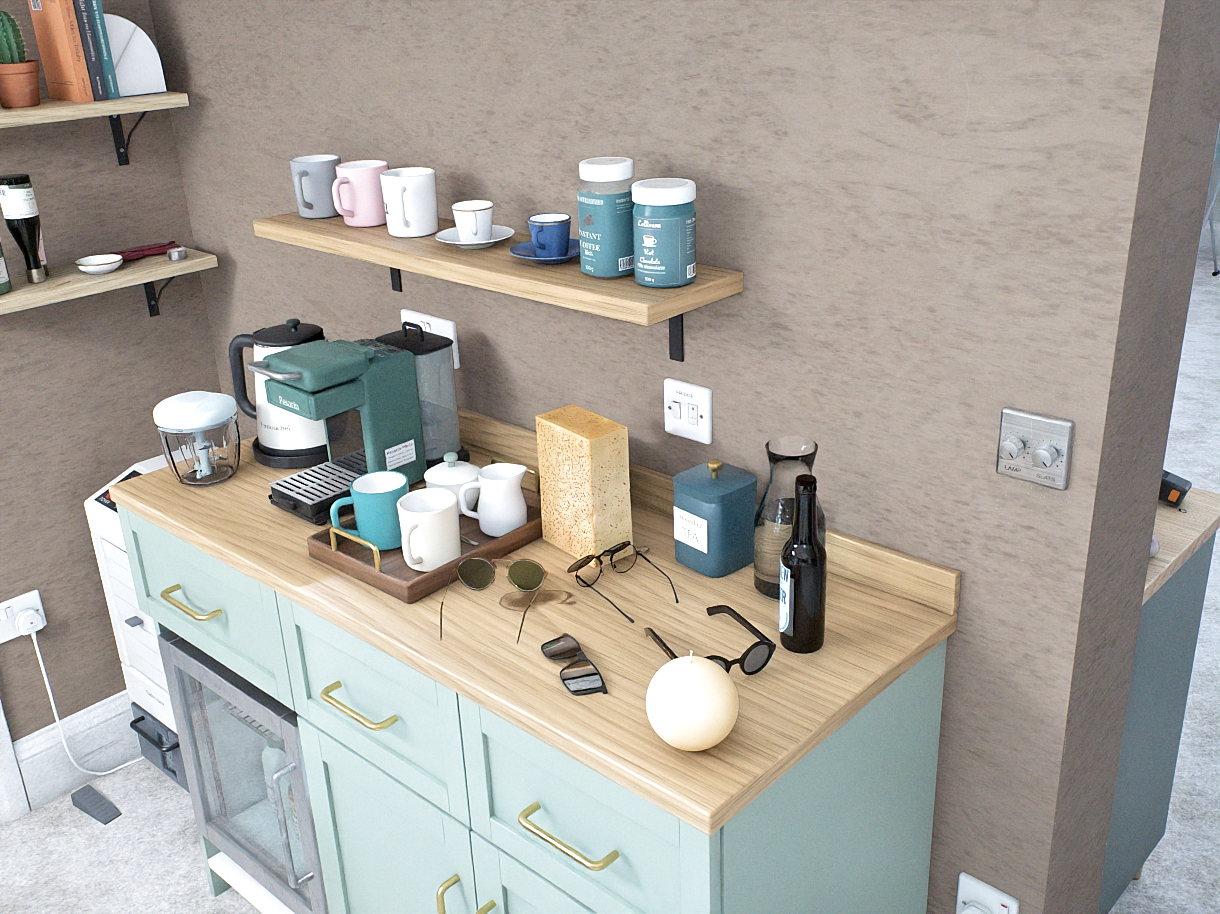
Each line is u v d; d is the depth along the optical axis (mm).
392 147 2055
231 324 2636
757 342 1643
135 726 2600
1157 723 2088
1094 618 1484
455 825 1590
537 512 1860
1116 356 1318
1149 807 2187
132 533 2039
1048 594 1459
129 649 2592
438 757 1579
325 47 2094
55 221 2408
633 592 1631
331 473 1975
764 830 1310
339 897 1923
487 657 1496
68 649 2649
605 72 1677
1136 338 1350
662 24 1585
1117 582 1517
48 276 2360
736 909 1306
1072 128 1266
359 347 1874
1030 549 1456
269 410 2053
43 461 2506
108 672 2734
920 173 1399
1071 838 1637
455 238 1828
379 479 1793
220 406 1974
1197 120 1319
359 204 1947
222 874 2322
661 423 1820
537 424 1714
